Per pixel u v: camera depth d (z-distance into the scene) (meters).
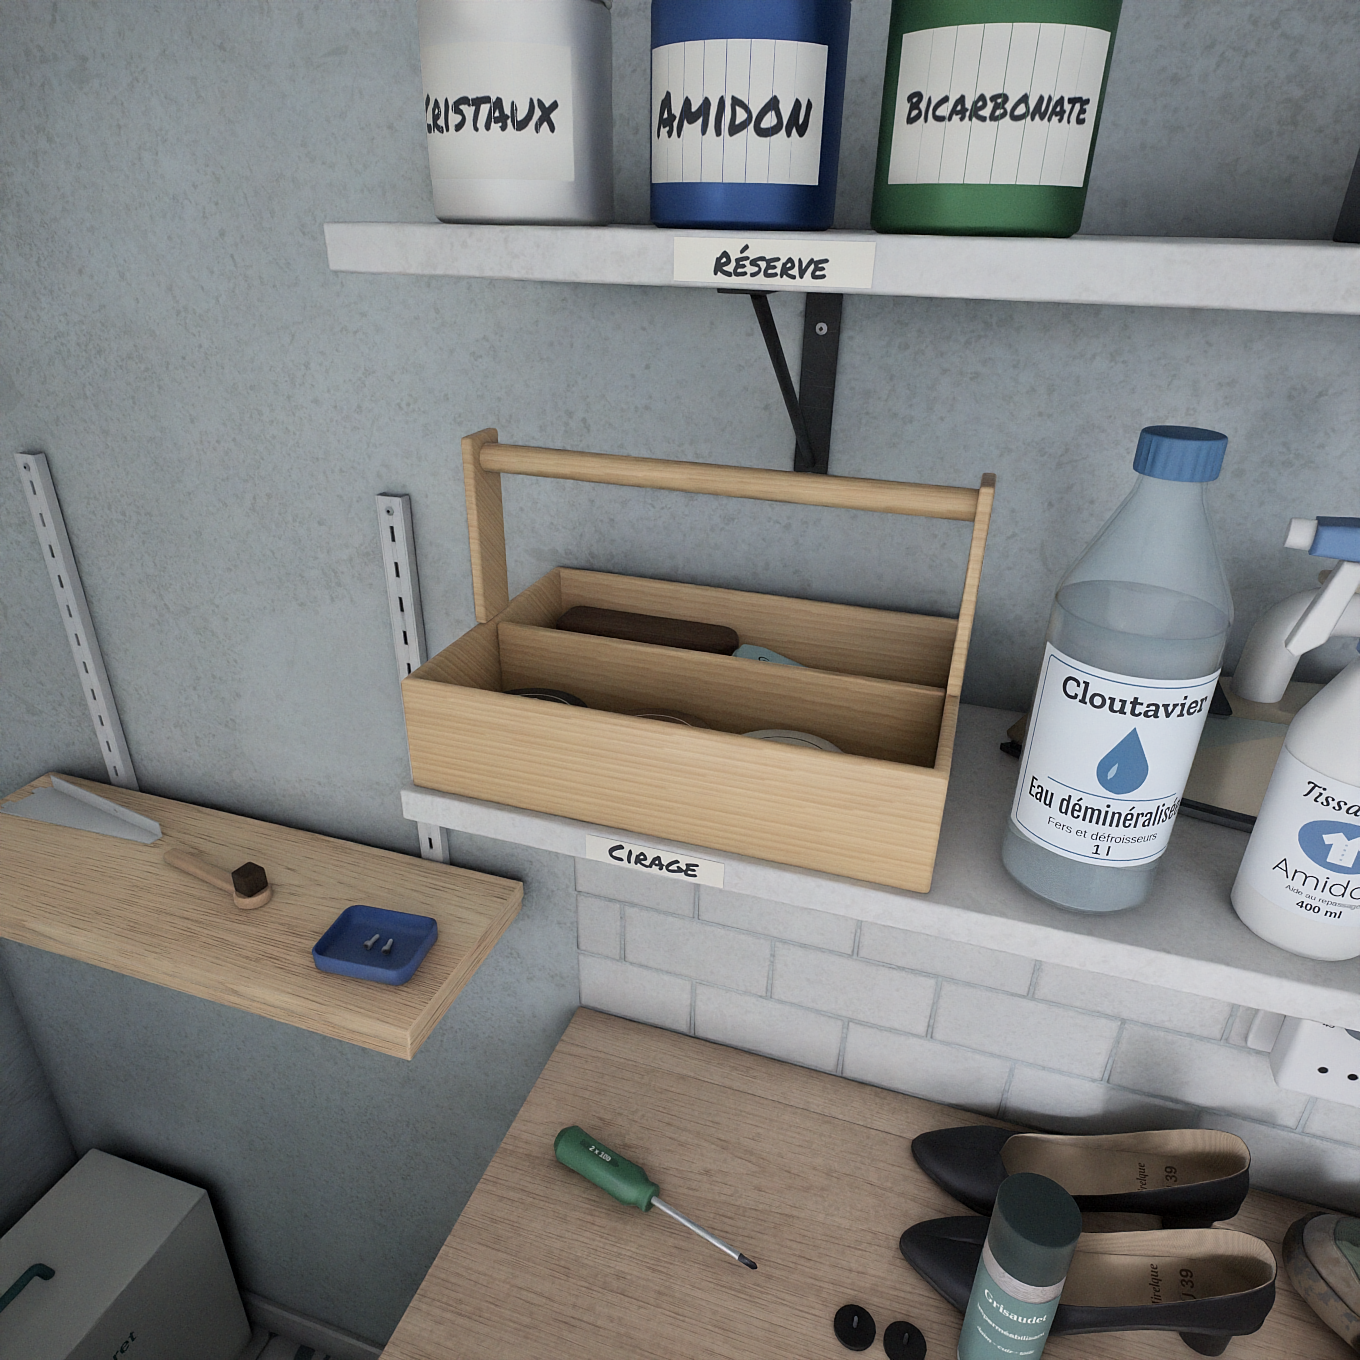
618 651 0.628
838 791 0.496
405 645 0.841
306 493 0.821
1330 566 0.595
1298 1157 0.785
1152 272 0.351
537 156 0.447
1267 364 0.561
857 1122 0.865
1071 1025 0.801
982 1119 0.871
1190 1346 0.691
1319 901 0.451
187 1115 1.345
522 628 0.646
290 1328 1.507
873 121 0.572
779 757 0.499
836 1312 0.710
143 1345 1.289
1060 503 0.630
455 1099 1.126
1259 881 0.473
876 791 0.489
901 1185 0.810
